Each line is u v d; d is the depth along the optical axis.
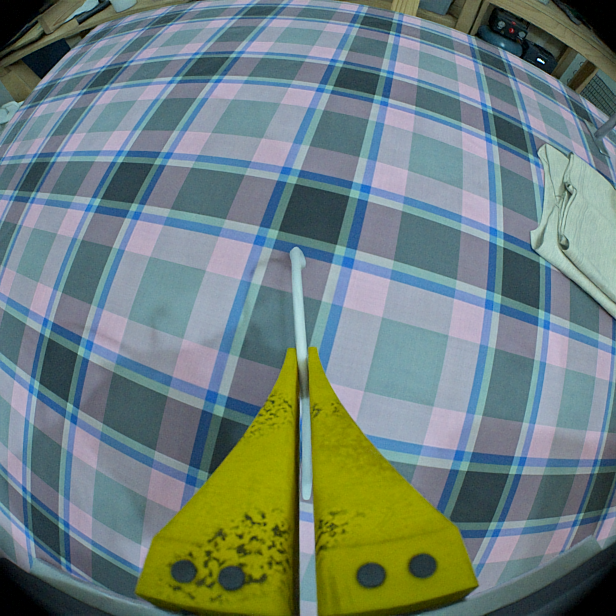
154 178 0.247
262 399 0.207
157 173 0.249
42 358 0.211
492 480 0.189
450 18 1.150
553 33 0.310
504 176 0.248
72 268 0.230
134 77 0.291
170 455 0.197
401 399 0.206
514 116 0.271
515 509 0.181
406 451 0.198
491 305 0.220
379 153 0.250
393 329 0.217
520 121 0.270
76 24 0.407
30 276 0.229
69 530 0.174
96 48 0.331
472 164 0.250
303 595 0.170
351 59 0.285
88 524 0.178
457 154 0.252
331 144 0.252
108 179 0.250
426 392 0.207
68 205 0.245
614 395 0.198
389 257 0.228
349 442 0.062
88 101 0.286
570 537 0.166
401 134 0.256
